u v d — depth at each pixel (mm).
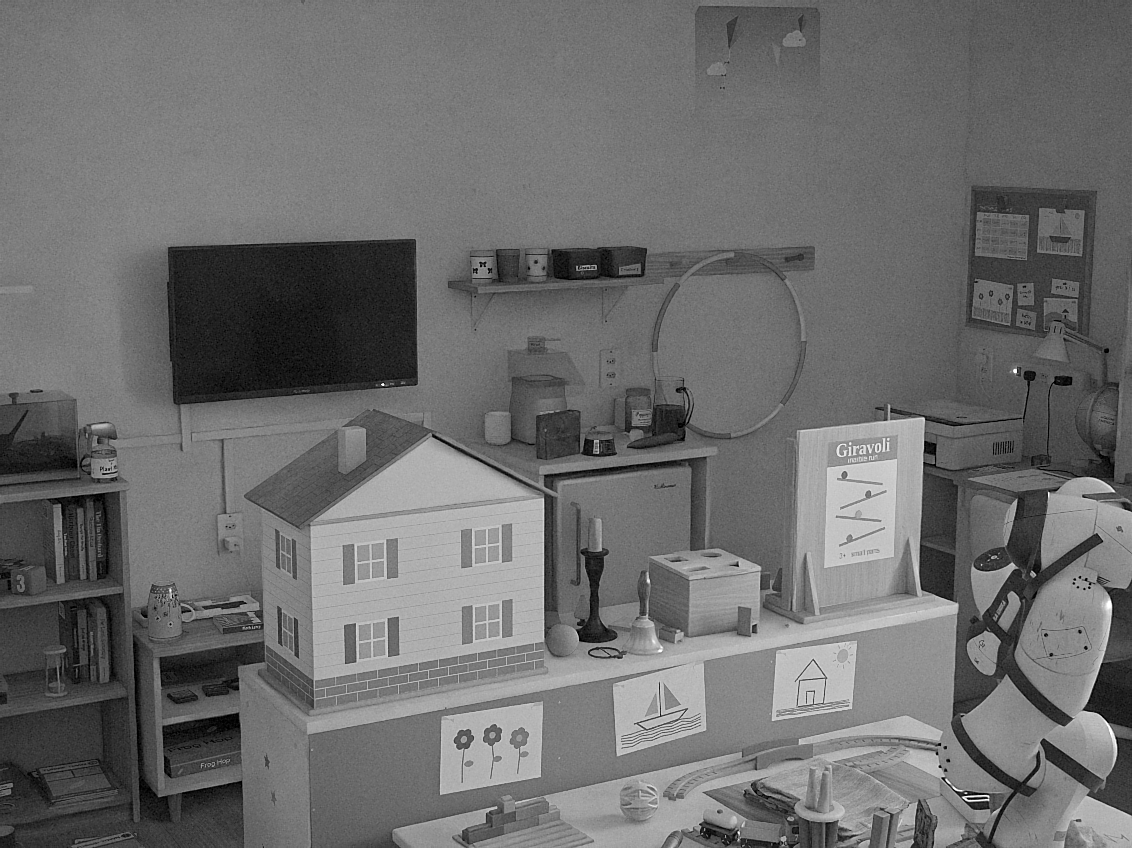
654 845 2930
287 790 3012
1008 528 2261
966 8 5862
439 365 5040
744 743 3395
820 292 5725
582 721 3187
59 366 4475
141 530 4655
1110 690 5505
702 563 3462
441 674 3047
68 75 4375
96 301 4498
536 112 5077
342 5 4720
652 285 5379
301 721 2919
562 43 5087
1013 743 2289
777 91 5507
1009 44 5741
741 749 3393
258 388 4635
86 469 4431
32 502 4461
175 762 4424
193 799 4590
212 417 4709
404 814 3022
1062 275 5600
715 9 5342
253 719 3146
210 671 4686
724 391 5585
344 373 4757
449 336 5043
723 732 3363
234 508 4765
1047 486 5106
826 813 2659
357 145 4805
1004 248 5819
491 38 4966
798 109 5563
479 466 3023
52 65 4351
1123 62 5324
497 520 3058
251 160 4655
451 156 4958
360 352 4772
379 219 4873
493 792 3111
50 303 4438
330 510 2889
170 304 4489
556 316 5218
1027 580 2433
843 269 5760
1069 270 5572
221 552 4772
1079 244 5524
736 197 5492
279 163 4696
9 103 4311
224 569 4794
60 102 4375
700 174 5408
